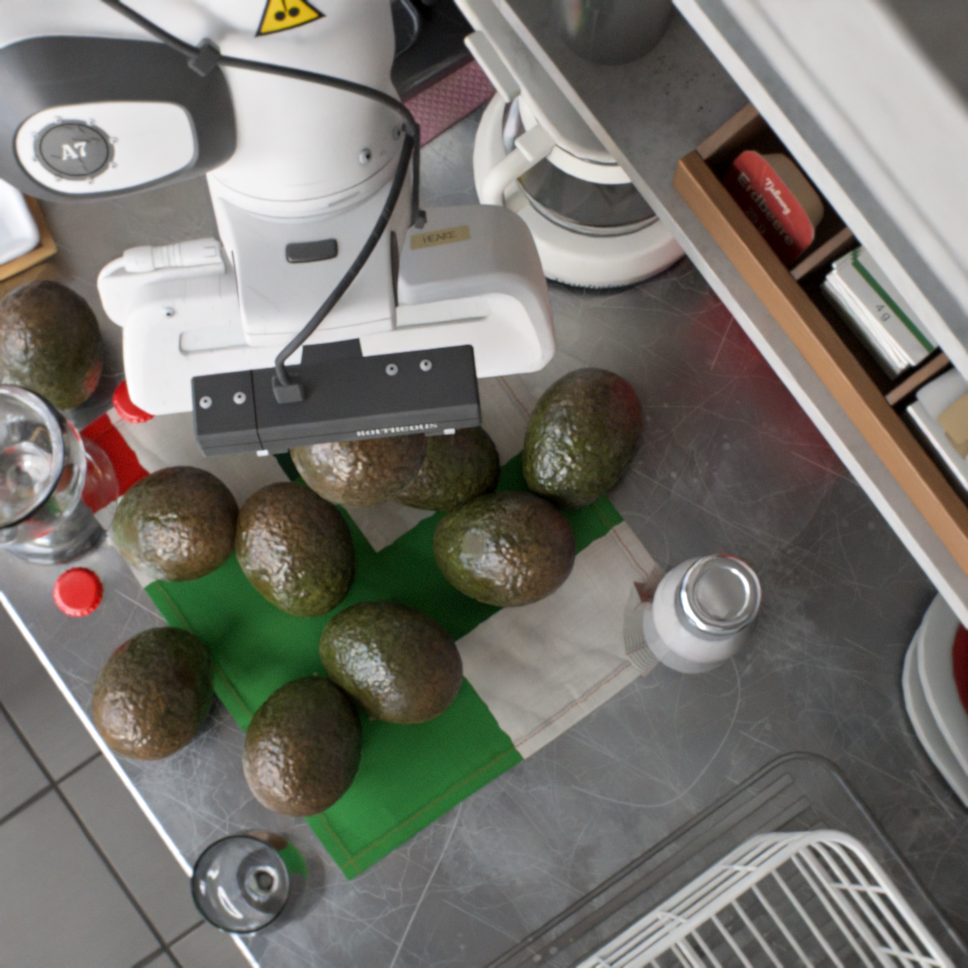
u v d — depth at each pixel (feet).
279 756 4.150
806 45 0.852
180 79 2.726
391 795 4.376
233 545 4.281
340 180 2.920
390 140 2.956
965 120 0.765
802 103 2.571
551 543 4.222
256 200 2.943
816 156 2.560
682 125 3.347
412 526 4.467
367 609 4.274
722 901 3.661
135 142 2.772
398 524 4.468
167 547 4.212
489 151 4.427
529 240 3.252
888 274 2.589
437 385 3.064
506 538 4.213
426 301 3.161
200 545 4.211
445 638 4.253
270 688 4.410
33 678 7.369
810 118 2.568
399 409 3.055
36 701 7.356
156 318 3.188
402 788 4.378
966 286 0.865
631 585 4.444
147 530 4.220
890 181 0.870
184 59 2.725
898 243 2.542
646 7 3.133
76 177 2.810
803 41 0.852
